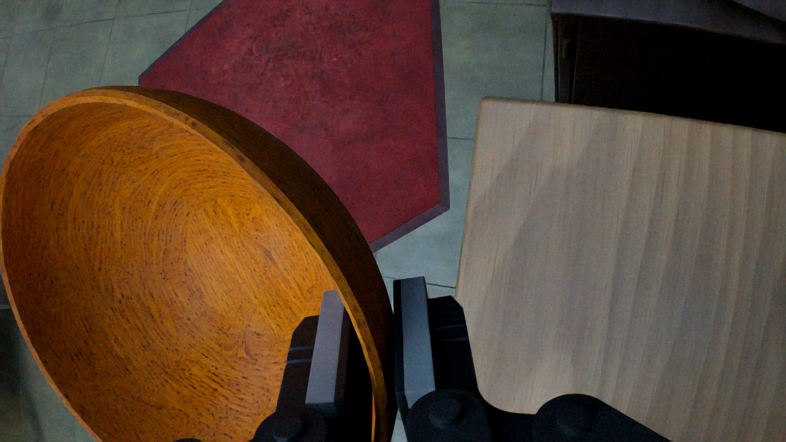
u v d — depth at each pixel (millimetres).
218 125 91
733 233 275
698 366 277
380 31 1285
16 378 1672
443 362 96
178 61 1468
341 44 1314
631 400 288
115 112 116
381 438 99
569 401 75
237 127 95
